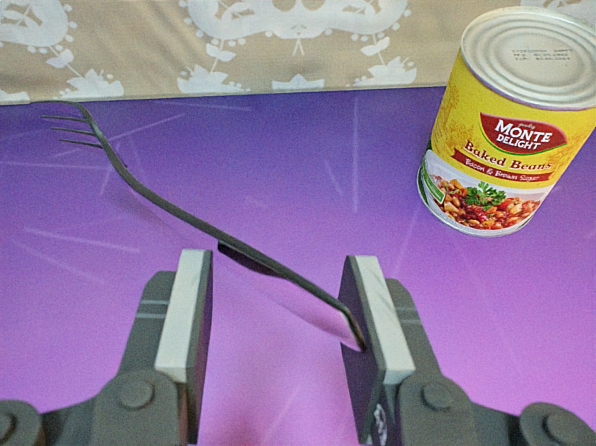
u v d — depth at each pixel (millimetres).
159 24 309
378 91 364
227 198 306
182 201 304
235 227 293
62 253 282
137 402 71
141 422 70
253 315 261
